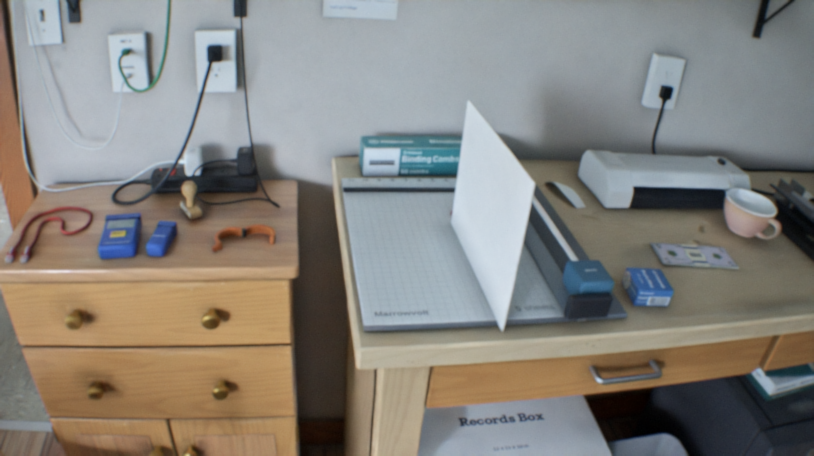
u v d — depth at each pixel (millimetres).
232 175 1163
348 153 1260
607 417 1872
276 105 1178
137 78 1076
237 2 1045
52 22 996
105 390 1064
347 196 1067
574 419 1189
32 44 1008
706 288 945
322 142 1237
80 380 1042
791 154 1455
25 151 1110
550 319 829
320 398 1627
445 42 1166
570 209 1135
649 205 1161
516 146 1315
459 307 827
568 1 1156
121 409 1096
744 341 961
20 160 1114
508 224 759
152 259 965
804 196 1285
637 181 1150
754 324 878
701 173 1181
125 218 1026
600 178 1161
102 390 1035
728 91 1323
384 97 1207
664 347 862
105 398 1075
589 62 1235
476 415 1182
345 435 1588
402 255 924
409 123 1246
